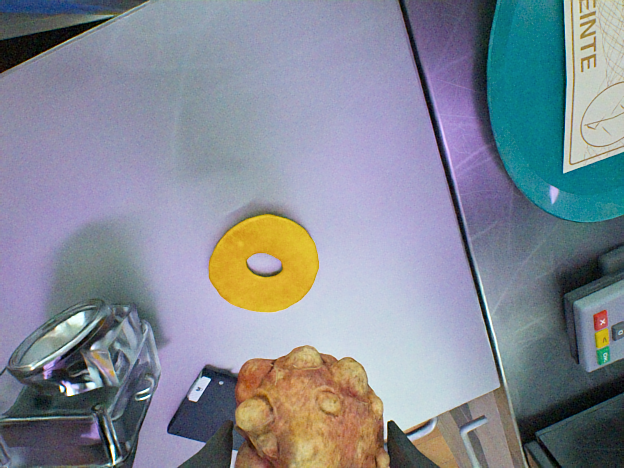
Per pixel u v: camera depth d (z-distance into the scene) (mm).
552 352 410
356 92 268
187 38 238
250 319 330
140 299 305
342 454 167
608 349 363
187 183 274
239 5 235
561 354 414
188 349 332
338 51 255
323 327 346
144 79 243
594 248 361
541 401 441
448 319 367
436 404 413
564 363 421
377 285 337
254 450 182
